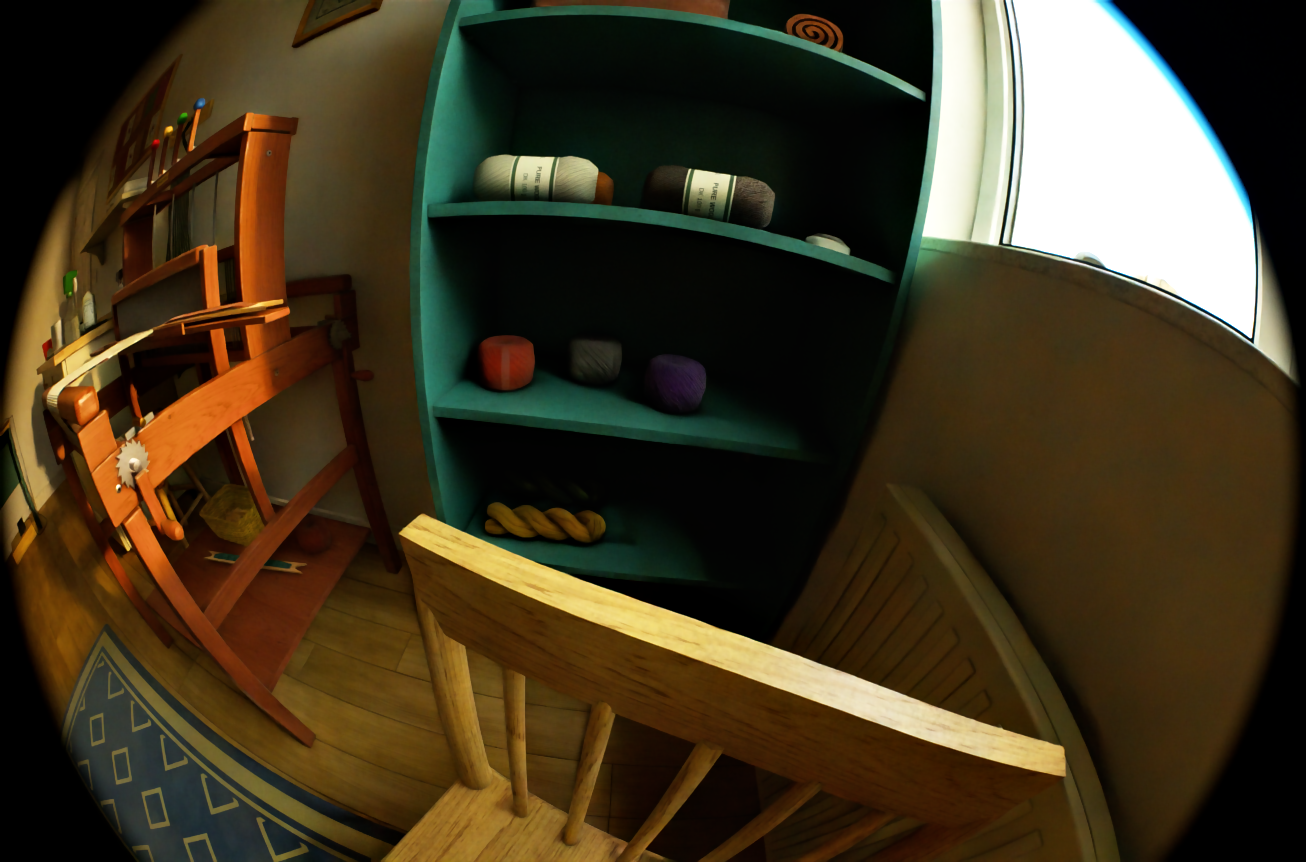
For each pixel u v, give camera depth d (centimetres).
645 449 91.1
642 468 93.7
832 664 43.6
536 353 79.2
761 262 69.4
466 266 55.6
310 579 72.7
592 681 17.0
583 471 94.2
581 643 15.6
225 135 20.0
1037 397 26.0
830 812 33.4
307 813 38.1
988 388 33.0
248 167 26.5
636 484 96.1
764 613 79.0
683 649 14.0
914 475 45.7
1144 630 11.0
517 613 16.0
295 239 61.3
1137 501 14.2
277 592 65.9
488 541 72.1
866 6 30.5
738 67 37.5
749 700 13.8
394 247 66.6
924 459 43.9
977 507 33.8
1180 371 9.4
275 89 35.3
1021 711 16.2
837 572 61.9
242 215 30.2
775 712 13.5
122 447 17.5
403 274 70.0
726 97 49.9
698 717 15.7
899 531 36.7
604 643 15.0
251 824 27.4
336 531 88.1
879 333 48.6
